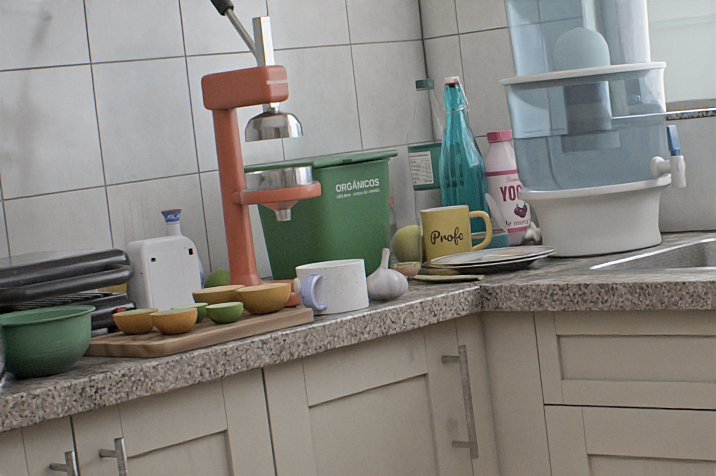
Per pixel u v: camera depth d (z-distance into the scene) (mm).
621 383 2448
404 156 3313
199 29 2928
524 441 2577
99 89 2760
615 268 2643
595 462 2506
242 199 2535
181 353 2120
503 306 2516
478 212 2897
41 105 2670
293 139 3091
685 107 3071
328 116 3160
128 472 2023
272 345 2216
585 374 2496
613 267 2640
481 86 3289
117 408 2066
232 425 2207
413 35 3345
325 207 2772
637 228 2794
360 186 2828
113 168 2777
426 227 2877
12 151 2625
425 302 2444
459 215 2869
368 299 2508
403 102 3317
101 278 2309
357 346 2389
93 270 2374
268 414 2260
